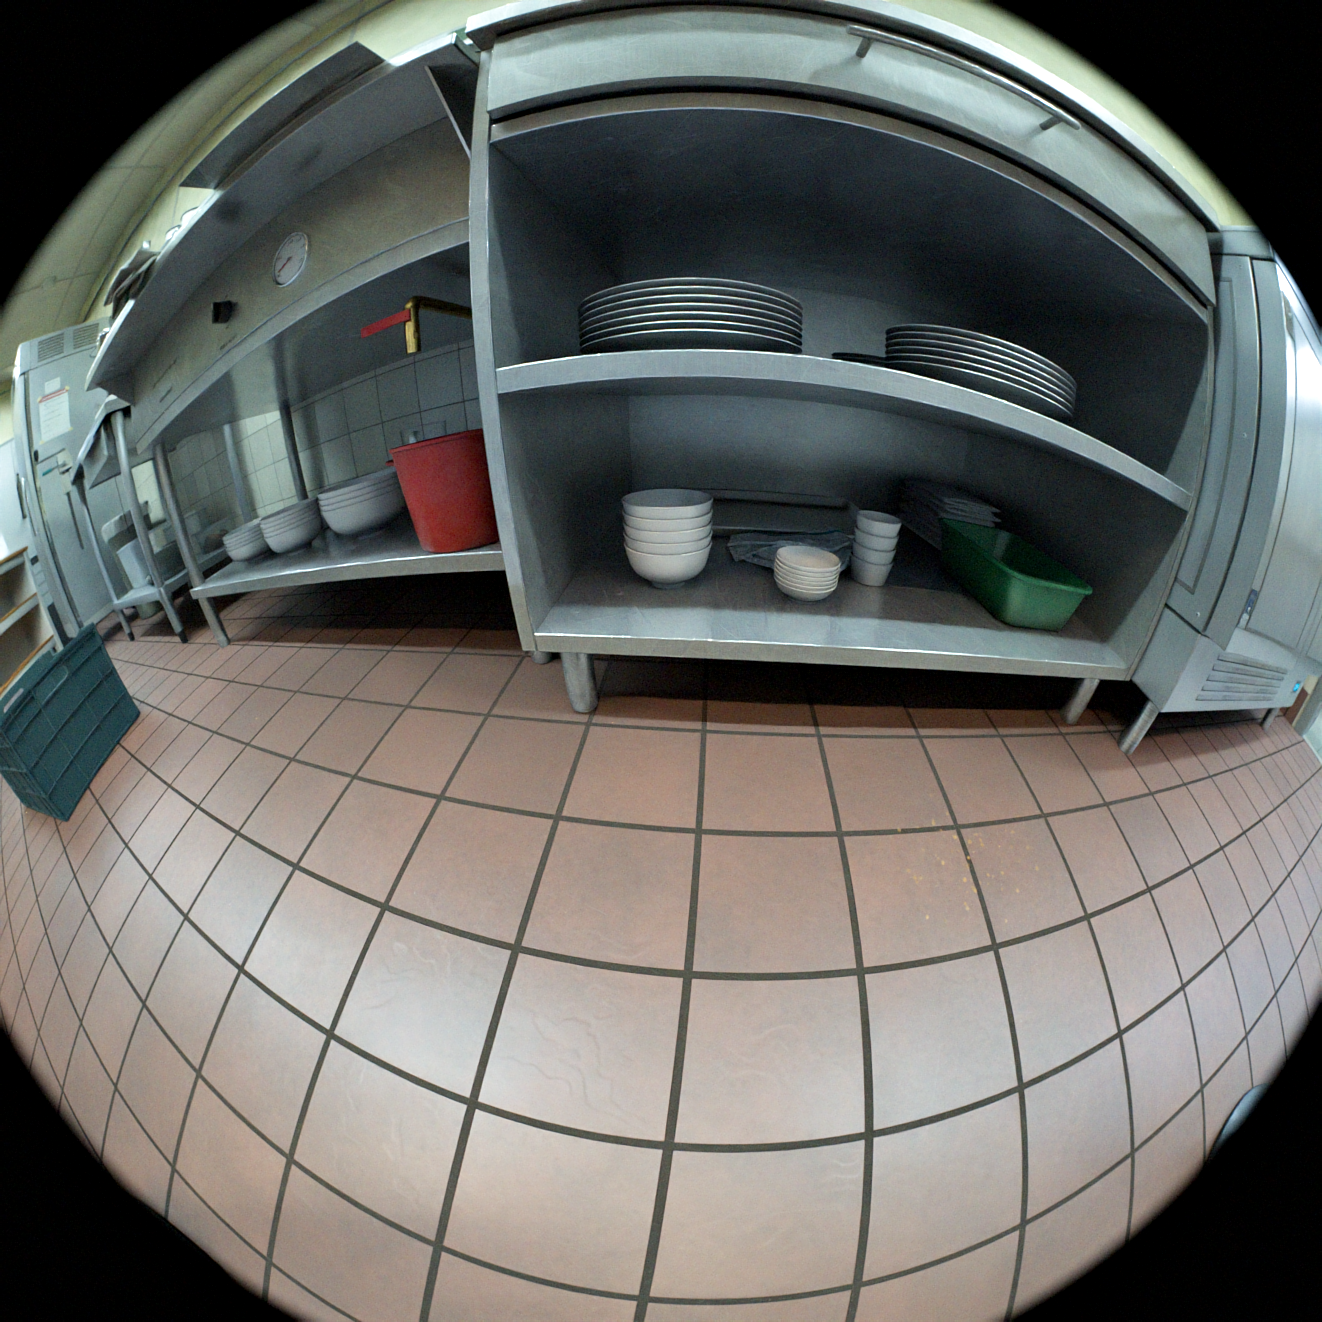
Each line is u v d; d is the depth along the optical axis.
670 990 0.281
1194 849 0.222
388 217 0.247
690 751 0.510
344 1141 0.121
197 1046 0.121
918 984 0.252
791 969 0.287
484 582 0.974
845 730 0.526
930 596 0.537
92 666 0.379
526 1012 0.260
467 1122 0.171
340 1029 0.210
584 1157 0.159
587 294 0.501
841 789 0.447
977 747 0.476
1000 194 0.131
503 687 0.625
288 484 1.063
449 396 0.904
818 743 0.510
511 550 0.411
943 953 0.270
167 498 0.525
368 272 0.293
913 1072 0.187
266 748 0.497
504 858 0.388
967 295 0.440
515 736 0.537
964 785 0.427
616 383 0.361
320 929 0.289
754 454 0.922
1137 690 0.530
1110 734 0.448
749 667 0.651
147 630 1.029
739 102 0.124
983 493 0.766
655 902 0.351
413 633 0.781
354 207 0.225
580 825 0.424
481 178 0.183
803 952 0.299
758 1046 0.234
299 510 0.665
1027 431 0.260
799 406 0.837
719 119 0.148
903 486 0.861
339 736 0.529
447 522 0.534
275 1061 0.157
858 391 0.294
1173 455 0.222
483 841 0.403
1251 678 0.223
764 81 0.097
